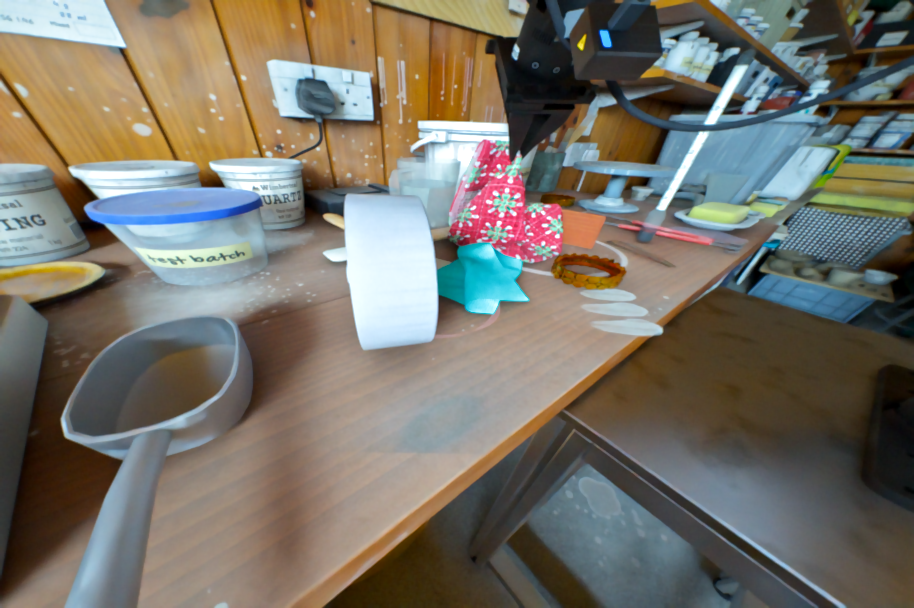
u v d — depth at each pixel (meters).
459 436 0.162
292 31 0.450
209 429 0.144
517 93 0.265
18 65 0.334
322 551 0.117
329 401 0.180
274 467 0.144
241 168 0.383
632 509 0.769
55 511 0.125
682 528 0.200
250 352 0.215
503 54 0.272
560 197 0.715
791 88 1.589
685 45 0.762
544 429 0.270
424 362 0.212
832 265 1.670
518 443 0.192
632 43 0.176
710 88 0.881
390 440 0.159
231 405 0.151
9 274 0.290
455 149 0.510
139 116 0.407
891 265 1.981
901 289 1.982
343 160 0.598
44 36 0.332
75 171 0.317
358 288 0.146
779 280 1.698
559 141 0.958
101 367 0.160
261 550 0.116
